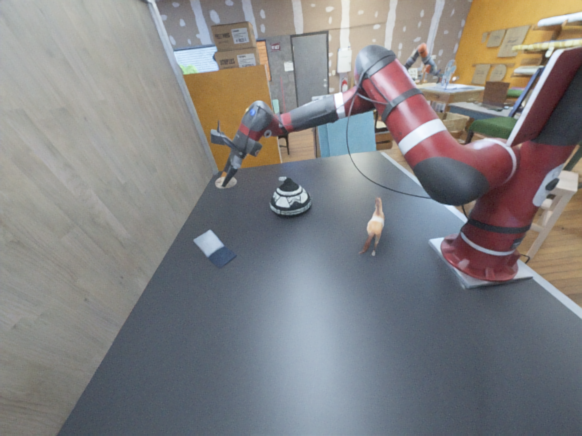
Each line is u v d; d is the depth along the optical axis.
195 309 0.644
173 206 0.966
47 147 0.494
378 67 0.521
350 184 1.189
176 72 1.149
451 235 0.753
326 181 1.248
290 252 0.801
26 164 0.450
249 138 0.720
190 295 0.687
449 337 0.513
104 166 0.637
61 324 0.473
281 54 5.436
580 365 0.446
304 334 0.552
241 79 1.684
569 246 1.731
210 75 1.651
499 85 2.783
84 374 0.505
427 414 0.409
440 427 0.393
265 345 0.540
